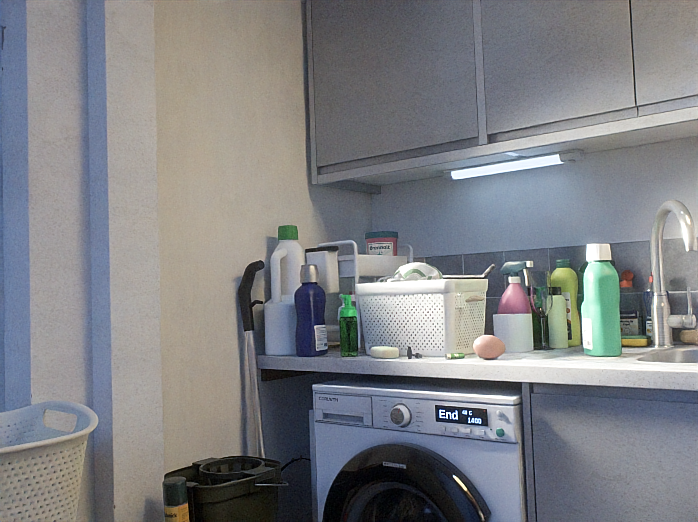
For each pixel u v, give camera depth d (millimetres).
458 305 1780
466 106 1944
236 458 1885
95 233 1628
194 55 1966
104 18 1621
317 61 2294
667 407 1352
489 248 2297
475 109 1926
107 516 1576
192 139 1942
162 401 1808
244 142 2101
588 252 1704
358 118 2182
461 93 1955
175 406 1840
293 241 2105
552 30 1792
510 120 1860
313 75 2305
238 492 1676
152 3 1730
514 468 1526
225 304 2001
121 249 1617
